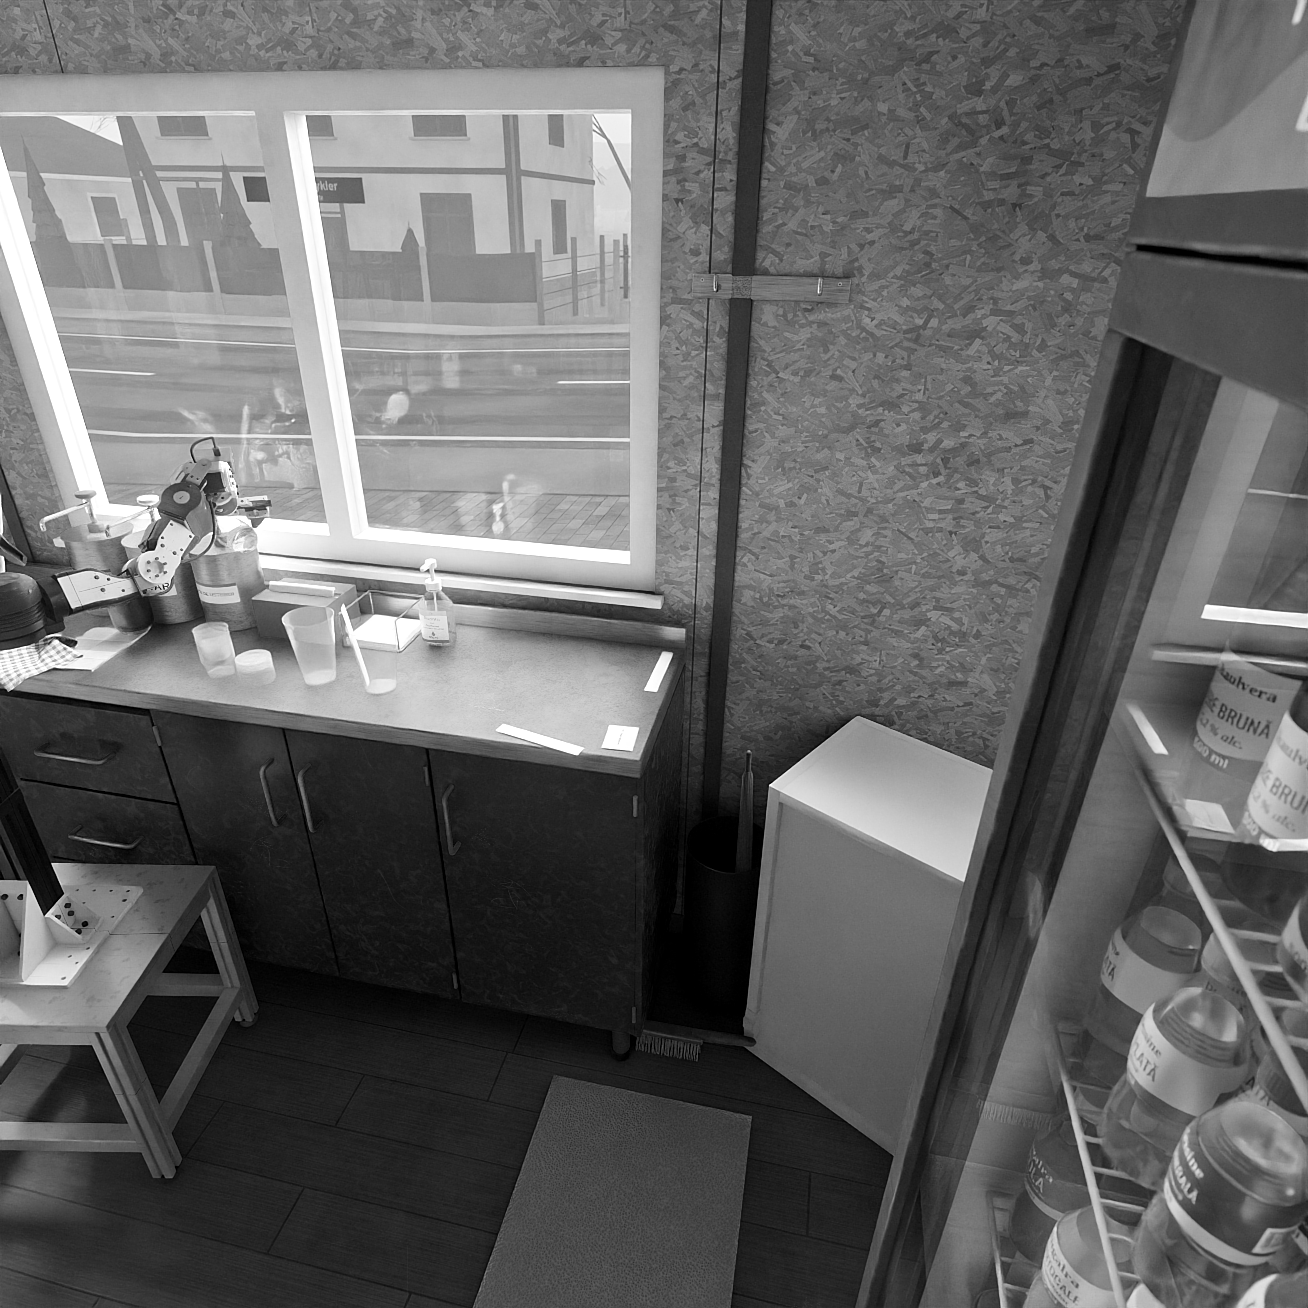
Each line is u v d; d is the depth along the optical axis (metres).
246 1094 1.833
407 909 1.769
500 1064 1.907
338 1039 1.958
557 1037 1.972
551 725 1.524
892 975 1.581
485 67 1.418
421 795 1.607
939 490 1.582
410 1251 1.562
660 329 1.553
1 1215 1.606
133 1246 1.562
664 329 1.552
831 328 1.491
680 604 1.807
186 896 1.711
